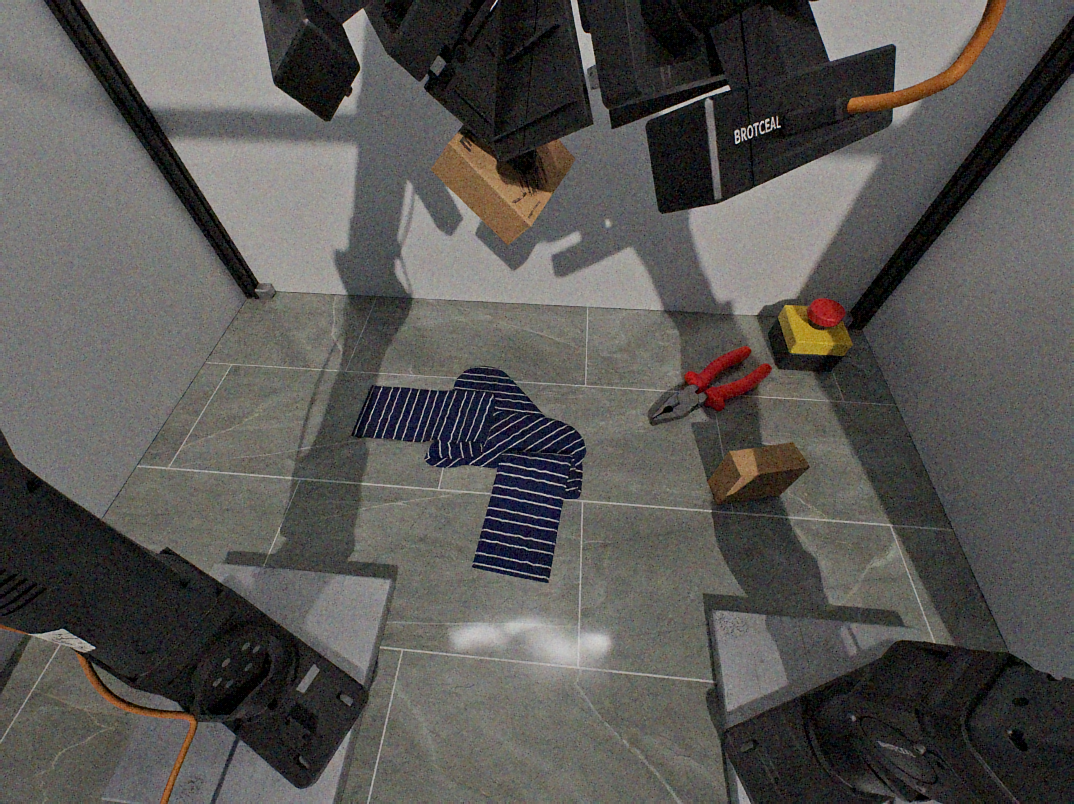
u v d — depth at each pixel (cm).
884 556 46.0
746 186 14.9
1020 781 20.5
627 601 44.0
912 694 26.2
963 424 47.0
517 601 44.1
